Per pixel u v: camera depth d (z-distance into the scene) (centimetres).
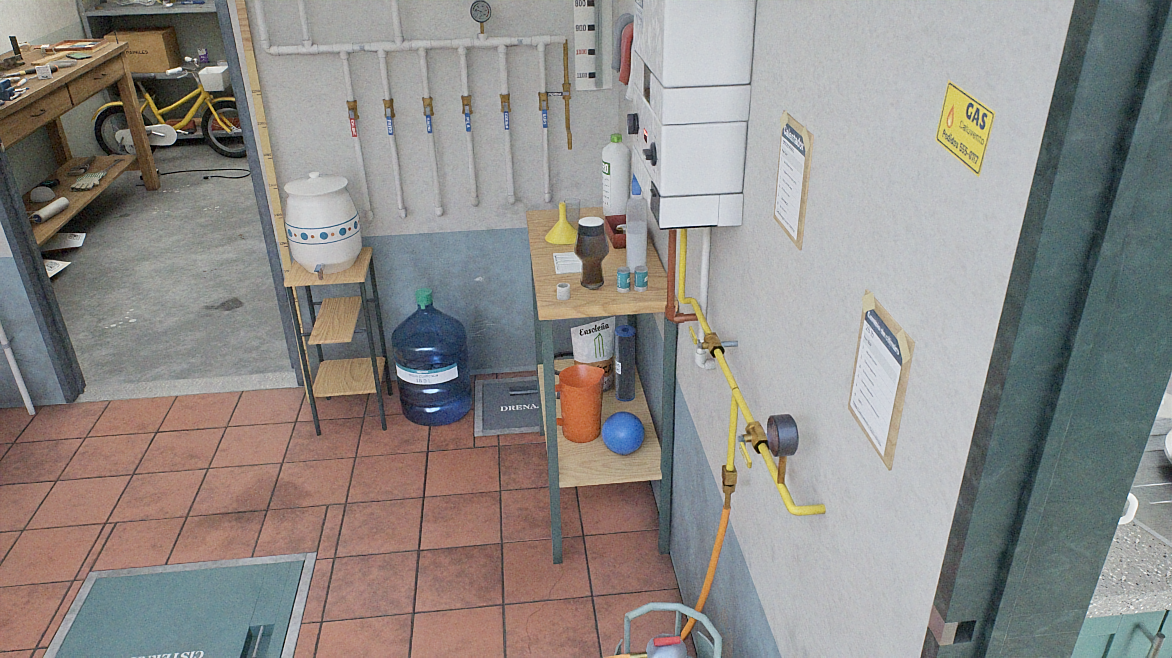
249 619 241.6
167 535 272.4
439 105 301.2
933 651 92.7
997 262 76.1
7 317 320.9
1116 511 84.7
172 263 455.3
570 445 259.5
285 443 314.1
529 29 292.5
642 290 224.6
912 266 92.2
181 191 553.4
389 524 275.1
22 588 253.6
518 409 330.2
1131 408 78.7
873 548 107.7
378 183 311.9
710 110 146.9
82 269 450.6
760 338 150.8
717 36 141.2
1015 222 73.0
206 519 278.7
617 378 277.2
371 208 316.1
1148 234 70.2
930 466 91.2
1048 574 87.9
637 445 248.9
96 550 267.0
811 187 120.8
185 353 372.3
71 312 408.0
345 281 289.9
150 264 454.7
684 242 175.4
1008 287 74.2
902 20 90.7
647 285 225.3
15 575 258.4
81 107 584.3
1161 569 129.4
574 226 264.8
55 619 243.0
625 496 285.0
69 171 522.5
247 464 303.7
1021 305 72.5
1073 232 69.4
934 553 91.6
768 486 152.0
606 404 278.4
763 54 138.3
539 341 296.5
